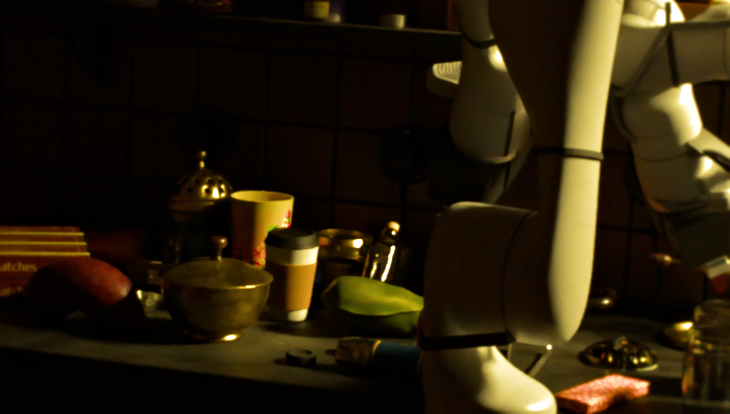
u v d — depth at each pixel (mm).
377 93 2139
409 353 1664
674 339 1873
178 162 2234
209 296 1745
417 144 2121
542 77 1059
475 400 1082
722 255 1564
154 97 2230
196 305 1750
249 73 2184
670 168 1531
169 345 1766
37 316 1863
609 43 1077
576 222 1064
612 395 1614
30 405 1769
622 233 2075
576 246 1065
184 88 2215
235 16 2065
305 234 1895
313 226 2192
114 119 2251
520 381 1118
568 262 1059
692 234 1545
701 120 2025
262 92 2183
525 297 1052
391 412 1615
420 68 2117
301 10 2040
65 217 2296
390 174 2136
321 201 2183
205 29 2039
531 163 2095
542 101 1061
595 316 2015
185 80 2213
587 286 1091
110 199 2272
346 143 2161
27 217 2313
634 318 2015
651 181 1549
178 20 2047
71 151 2277
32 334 1781
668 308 2076
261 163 2199
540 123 1065
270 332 1847
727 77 1443
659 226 1603
